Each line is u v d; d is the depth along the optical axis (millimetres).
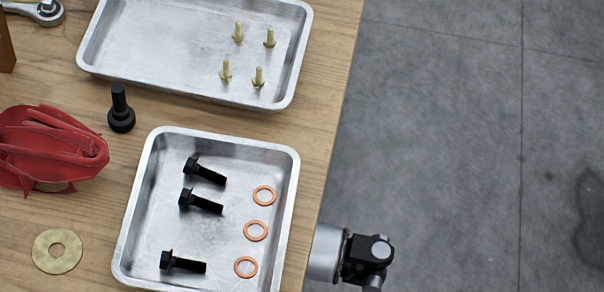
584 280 1749
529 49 2058
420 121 1921
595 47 2081
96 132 831
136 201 765
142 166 783
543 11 2127
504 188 1849
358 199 1806
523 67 2027
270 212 797
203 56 883
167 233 777
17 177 795
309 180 822
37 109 805
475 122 1932
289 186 785
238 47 892
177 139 810
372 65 1991
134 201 764
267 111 842
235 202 799
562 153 1909
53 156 762
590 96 2000
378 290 1379
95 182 802
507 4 2128
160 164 811
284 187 804
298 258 779
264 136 843
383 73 1982
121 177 807
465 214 1808
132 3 912
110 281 753
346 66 896
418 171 1854
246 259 769
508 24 2093
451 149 1890
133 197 766
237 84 868
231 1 908
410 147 1884
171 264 748
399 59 2007
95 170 773
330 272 1374
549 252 1777
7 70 852
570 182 1870
